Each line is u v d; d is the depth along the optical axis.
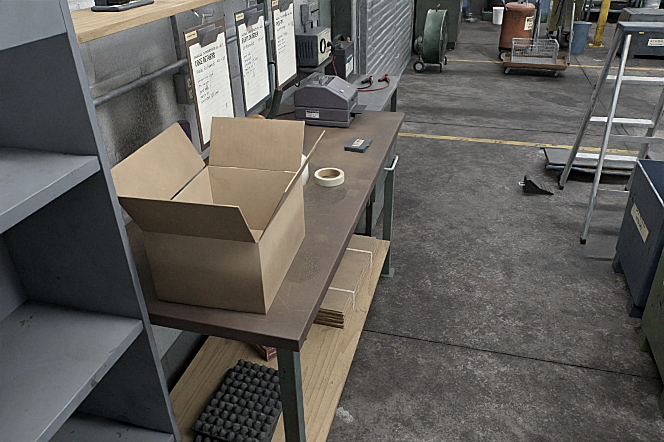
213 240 1.124
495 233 3.193
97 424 1.403
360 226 2.968
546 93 5.691
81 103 0.911
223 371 1.956
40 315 1.186
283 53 1.928
